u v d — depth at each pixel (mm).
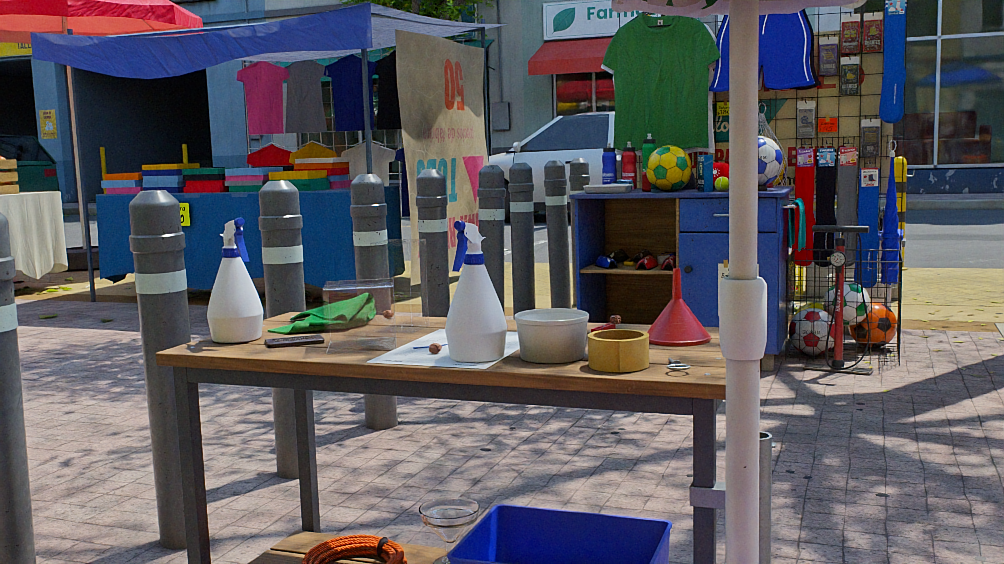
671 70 4950
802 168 4880
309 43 5892
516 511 1920
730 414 940
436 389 1573
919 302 5943
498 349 1589
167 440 2494
